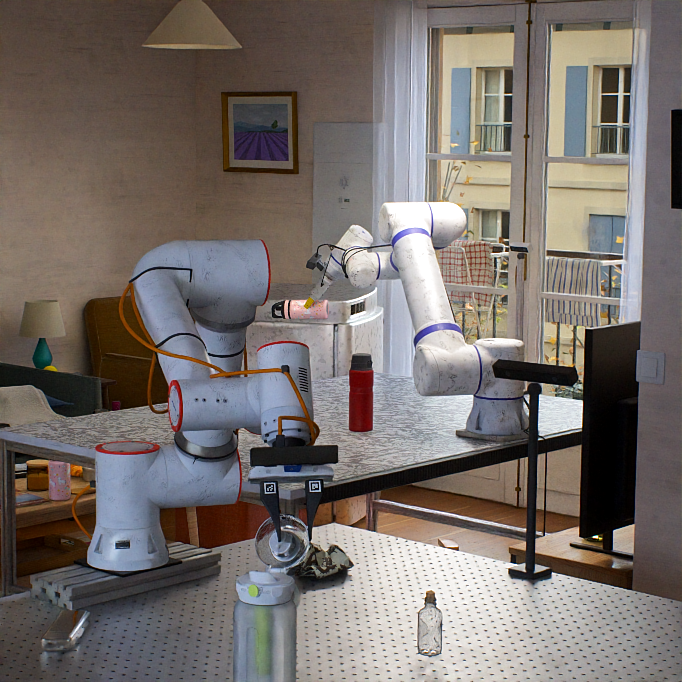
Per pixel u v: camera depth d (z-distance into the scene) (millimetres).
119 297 8509
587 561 4585
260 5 8518
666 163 4246
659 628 2937
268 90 8532
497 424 5364
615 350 4593
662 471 4330
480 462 5183
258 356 2569
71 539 6123
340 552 3278
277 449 2450
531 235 7535
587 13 7246
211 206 8873
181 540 6693
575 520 7472
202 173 8896
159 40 5731
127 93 8537
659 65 4236
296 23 8368
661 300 4289
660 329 4299
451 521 6571
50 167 8222
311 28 8306
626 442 4612
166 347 2708
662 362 4294
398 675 2673
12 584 5540
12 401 7214
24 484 6069
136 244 8671
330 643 2833
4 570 5532
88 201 8415
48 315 7949
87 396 7424
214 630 2898
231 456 3141
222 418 2603
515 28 7497
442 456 5104
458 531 7247
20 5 8006
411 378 6653
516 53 7505
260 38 8538
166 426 5556
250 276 2942
